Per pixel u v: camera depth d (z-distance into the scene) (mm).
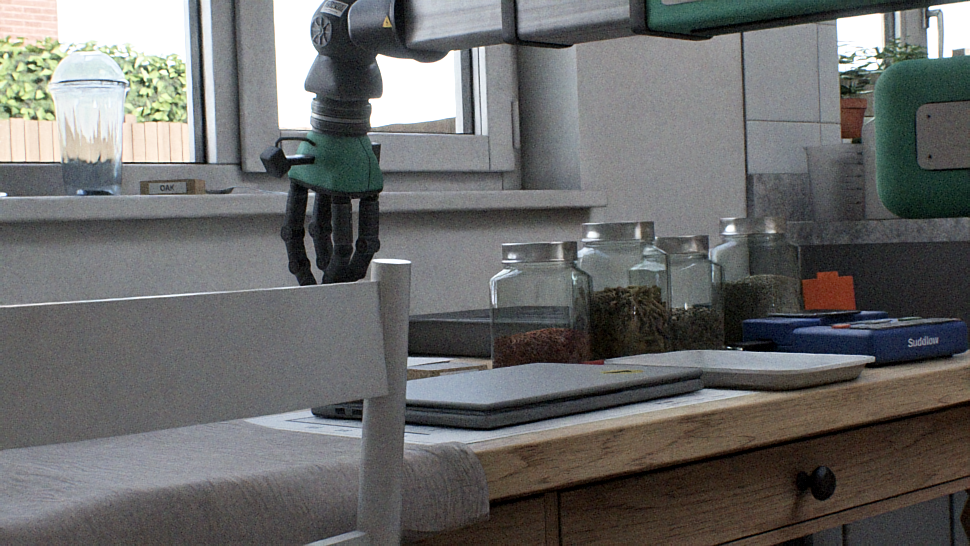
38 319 814
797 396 1459
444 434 1266
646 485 1363
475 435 1252
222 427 1338
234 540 990
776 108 2962
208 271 2069
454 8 1339
